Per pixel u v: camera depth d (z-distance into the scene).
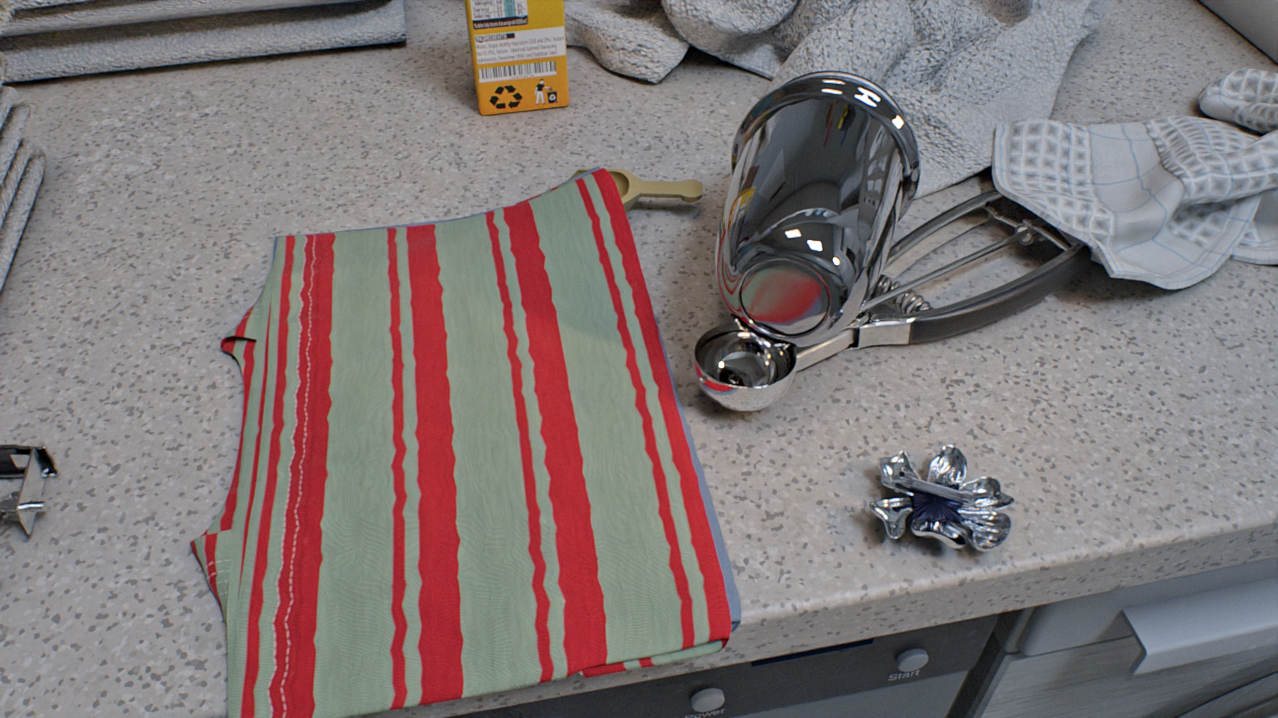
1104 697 0.617
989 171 0.550
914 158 0.458
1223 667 0.625
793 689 0.511
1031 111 0.579
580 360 0.435
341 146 0.564
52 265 0.492
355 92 0.604
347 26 0.629
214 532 0.379
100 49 0.608
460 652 0.344
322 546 0.368
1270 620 0.519
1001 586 0.380
